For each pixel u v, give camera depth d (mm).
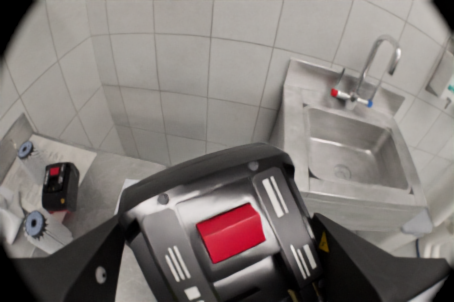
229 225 70
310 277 74
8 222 267
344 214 516
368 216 513
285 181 85
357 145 736
